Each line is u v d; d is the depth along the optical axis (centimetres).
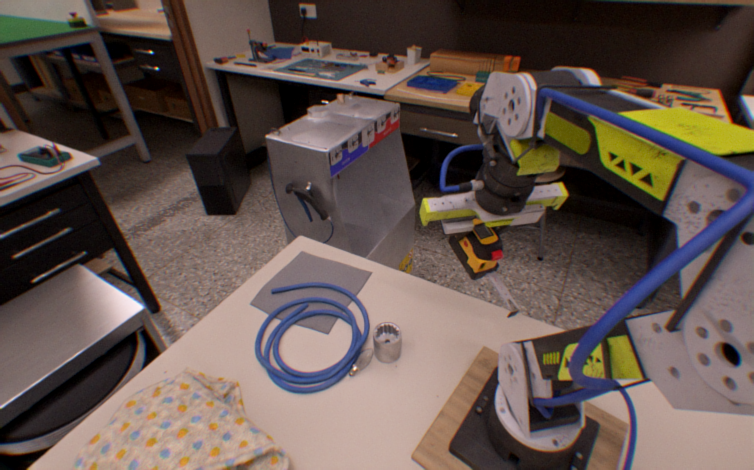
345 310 67.5
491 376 55.4
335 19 234.7
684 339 21.2
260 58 225.3
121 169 285.1
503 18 190.8
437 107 162.4
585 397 28.4
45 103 410.8
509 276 186.3
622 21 169.1
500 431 44.9
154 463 43.0
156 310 173.0
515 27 190.3
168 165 288.5
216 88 235.8
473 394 54.9
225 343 64.0
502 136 40.5
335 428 52.4
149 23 254.0
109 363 97.1
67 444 51.5
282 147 117.8
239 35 239.5
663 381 23.0
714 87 165.9
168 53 231.2
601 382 23.6
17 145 140.5
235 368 60.2
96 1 334.7
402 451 49.9
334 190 146.7
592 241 206.0
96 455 43.8
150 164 290.6
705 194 18.5
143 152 286.3
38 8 261.9
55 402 89.1
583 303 171.6
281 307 68.6
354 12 226.5
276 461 46.7
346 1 225.3
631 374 24.8
